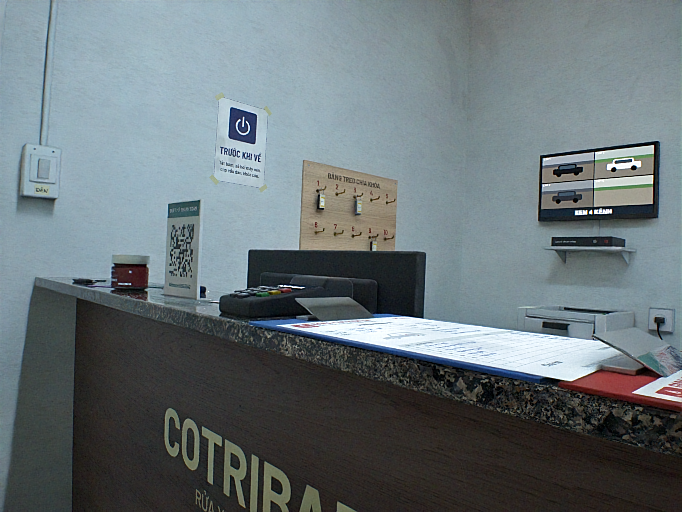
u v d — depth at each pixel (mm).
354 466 571
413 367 376
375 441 549
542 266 2408
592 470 381
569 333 1918
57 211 1374
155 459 973
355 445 571
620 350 332
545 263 2398
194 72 1646
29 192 1285
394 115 2337
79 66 1400
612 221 2178
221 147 1722
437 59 2558
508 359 362
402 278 818
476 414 459
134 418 1057
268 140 1857
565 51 2352
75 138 1401
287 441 664
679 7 1994
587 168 2210
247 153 1795
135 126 1518
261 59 1825
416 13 2434
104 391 1204
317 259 976
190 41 1632
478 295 2662
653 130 2064
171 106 1595
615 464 369
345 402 586
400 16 2353
